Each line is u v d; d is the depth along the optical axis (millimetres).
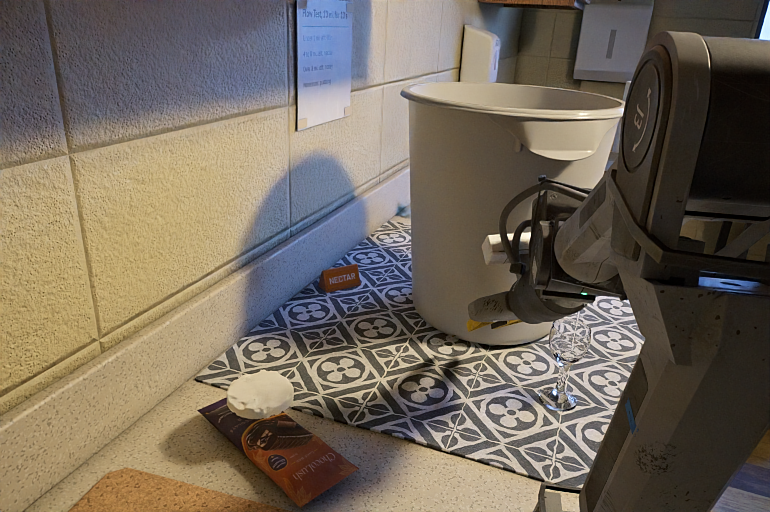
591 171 758
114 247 617
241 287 827
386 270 1101
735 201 209
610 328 930
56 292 559
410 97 770
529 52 2764
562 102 931
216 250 790
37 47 495
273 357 804
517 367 811
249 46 775
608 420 710
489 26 2106
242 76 773
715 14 2444
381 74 1227
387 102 1289
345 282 1017
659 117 194
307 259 1010
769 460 2006
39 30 494
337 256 1131
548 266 459
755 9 2388
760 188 198
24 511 546
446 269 823
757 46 192
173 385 722
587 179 760
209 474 601
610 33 2509
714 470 234
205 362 778
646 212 202
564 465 634
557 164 723
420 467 625
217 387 740
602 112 703
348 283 1020
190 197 719
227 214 798
